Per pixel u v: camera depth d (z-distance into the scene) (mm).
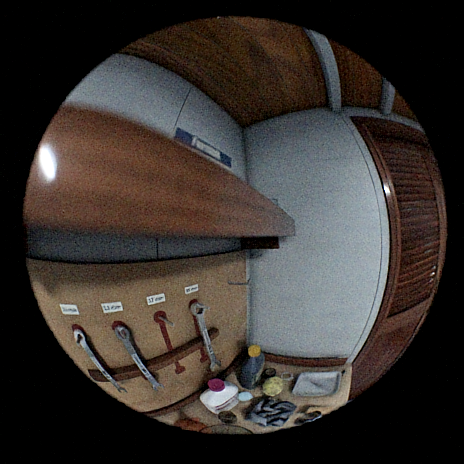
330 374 154
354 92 170
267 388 175
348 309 291
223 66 213
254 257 524
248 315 488
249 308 499
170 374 136
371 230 286
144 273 180
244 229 117
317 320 350
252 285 516
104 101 75
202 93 334
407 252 194
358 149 300
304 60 128
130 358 92
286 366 307
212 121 386
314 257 399
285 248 460
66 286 54
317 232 401
